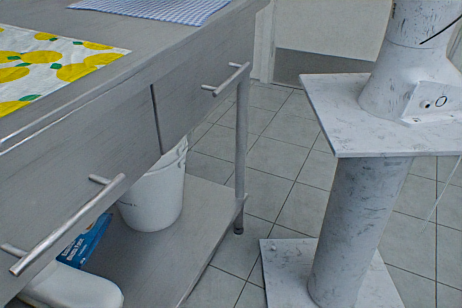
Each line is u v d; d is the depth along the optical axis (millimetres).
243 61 856
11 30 592
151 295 973
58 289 874
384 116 703
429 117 692
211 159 1795
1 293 395
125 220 1155
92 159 466
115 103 465
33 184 393
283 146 1886
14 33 580
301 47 2264
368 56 2116
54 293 870
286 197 1569
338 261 984
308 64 2304
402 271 1266
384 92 691
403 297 1187
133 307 946
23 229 397
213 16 669
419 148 625
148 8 706
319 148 1870
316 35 2182
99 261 1064
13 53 511
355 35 2084
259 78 2524
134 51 523
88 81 440
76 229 475
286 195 1578
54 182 419
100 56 504
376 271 1251
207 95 724
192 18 655
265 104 2265
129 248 1100
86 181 467
